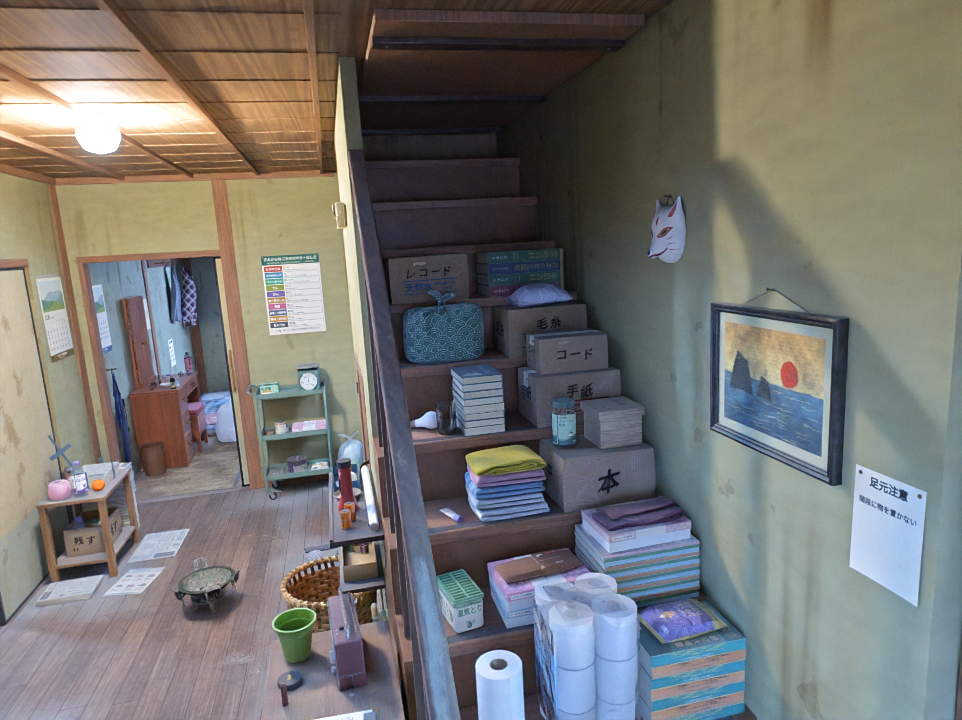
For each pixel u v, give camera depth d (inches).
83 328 181.44
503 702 58.08
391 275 93.25
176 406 221.50
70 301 176.58
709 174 62.90
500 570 69.53
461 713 66.30
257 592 138.27
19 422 144.24
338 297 195.84
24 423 146.45
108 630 127.10
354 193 74.36
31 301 156.19
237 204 185.10
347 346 198.91
